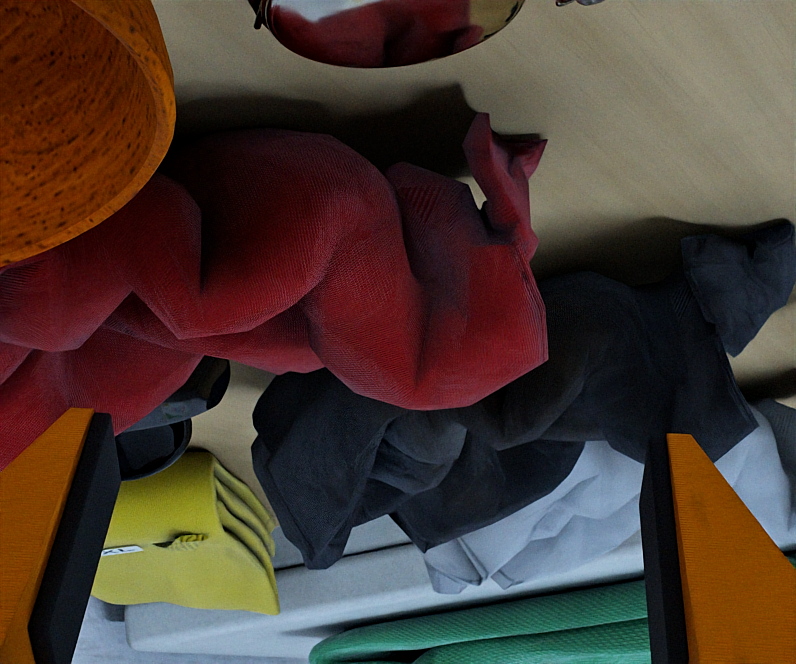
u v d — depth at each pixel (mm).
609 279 442
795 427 615
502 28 278
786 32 322
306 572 851
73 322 307
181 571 722
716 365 410
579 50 318
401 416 459
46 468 168
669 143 372
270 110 327
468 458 486
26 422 336
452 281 325
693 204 414
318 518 475
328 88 321
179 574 724
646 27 312
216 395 427
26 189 239
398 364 317
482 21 273
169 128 204
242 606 748
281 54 304
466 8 267
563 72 327
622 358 427
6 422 334
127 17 179
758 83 345
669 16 309
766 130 372
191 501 595
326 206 310
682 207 416
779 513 596
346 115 334
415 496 504
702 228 434
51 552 161
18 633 151
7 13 229
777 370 606
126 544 607
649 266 461
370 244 317
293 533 491
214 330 301
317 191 311
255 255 305
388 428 467
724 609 151
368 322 315
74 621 164
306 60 308
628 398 426
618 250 443
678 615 155
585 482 589
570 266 452
